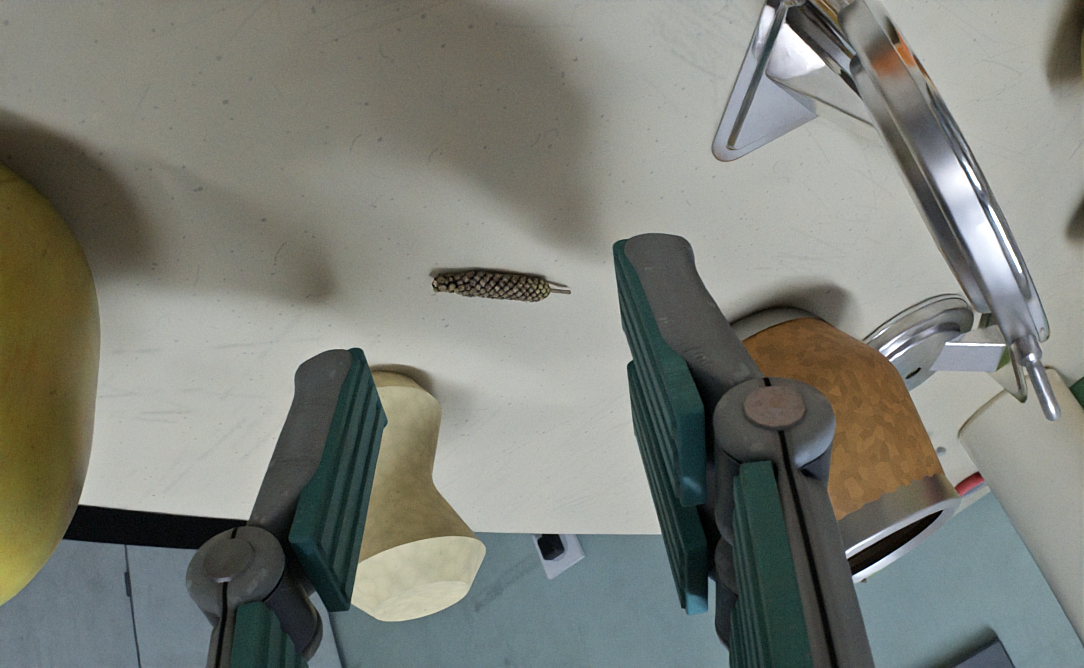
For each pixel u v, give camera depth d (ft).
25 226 0.335
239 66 0.391
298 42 0.394
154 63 0.369
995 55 0.601
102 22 0.339
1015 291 0.353
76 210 0.418
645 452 0.448
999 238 0.337
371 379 0.474
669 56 0.492
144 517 5.128
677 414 0.309
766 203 0.659
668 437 0.331
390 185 0.499
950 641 2.617
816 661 0.203
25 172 0.384
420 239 0.548
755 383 0.308
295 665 0.328
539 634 4.075
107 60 0.356
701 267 0.702
